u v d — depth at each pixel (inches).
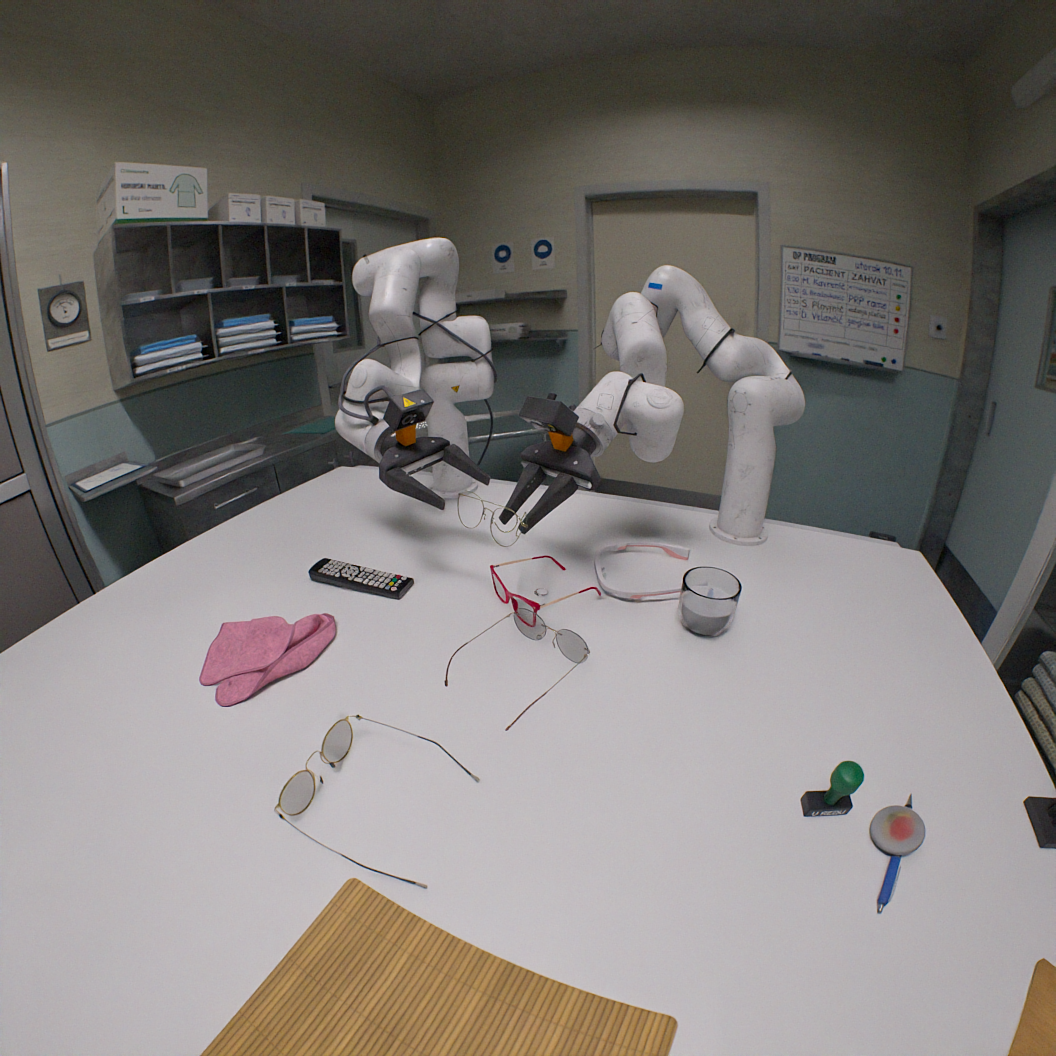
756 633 21.25
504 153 79.52
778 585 25.11
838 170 51.79
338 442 64.66
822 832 10.82
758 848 10.97
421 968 8.30
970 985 4.26
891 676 16.63
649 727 16.61
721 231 72.68
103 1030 4.04
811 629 20.92
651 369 27.15
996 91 22.21
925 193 44.65
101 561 44.41
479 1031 6.66
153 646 21.01
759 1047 5.27
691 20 41.66
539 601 25.32
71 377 35.78
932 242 48.66
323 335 64.22
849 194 53.21
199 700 17.58
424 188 86.49
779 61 44.53
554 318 95.03
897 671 16.82
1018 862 6.54
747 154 58.90
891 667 17.17
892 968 5.84
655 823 12.62
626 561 28.96
